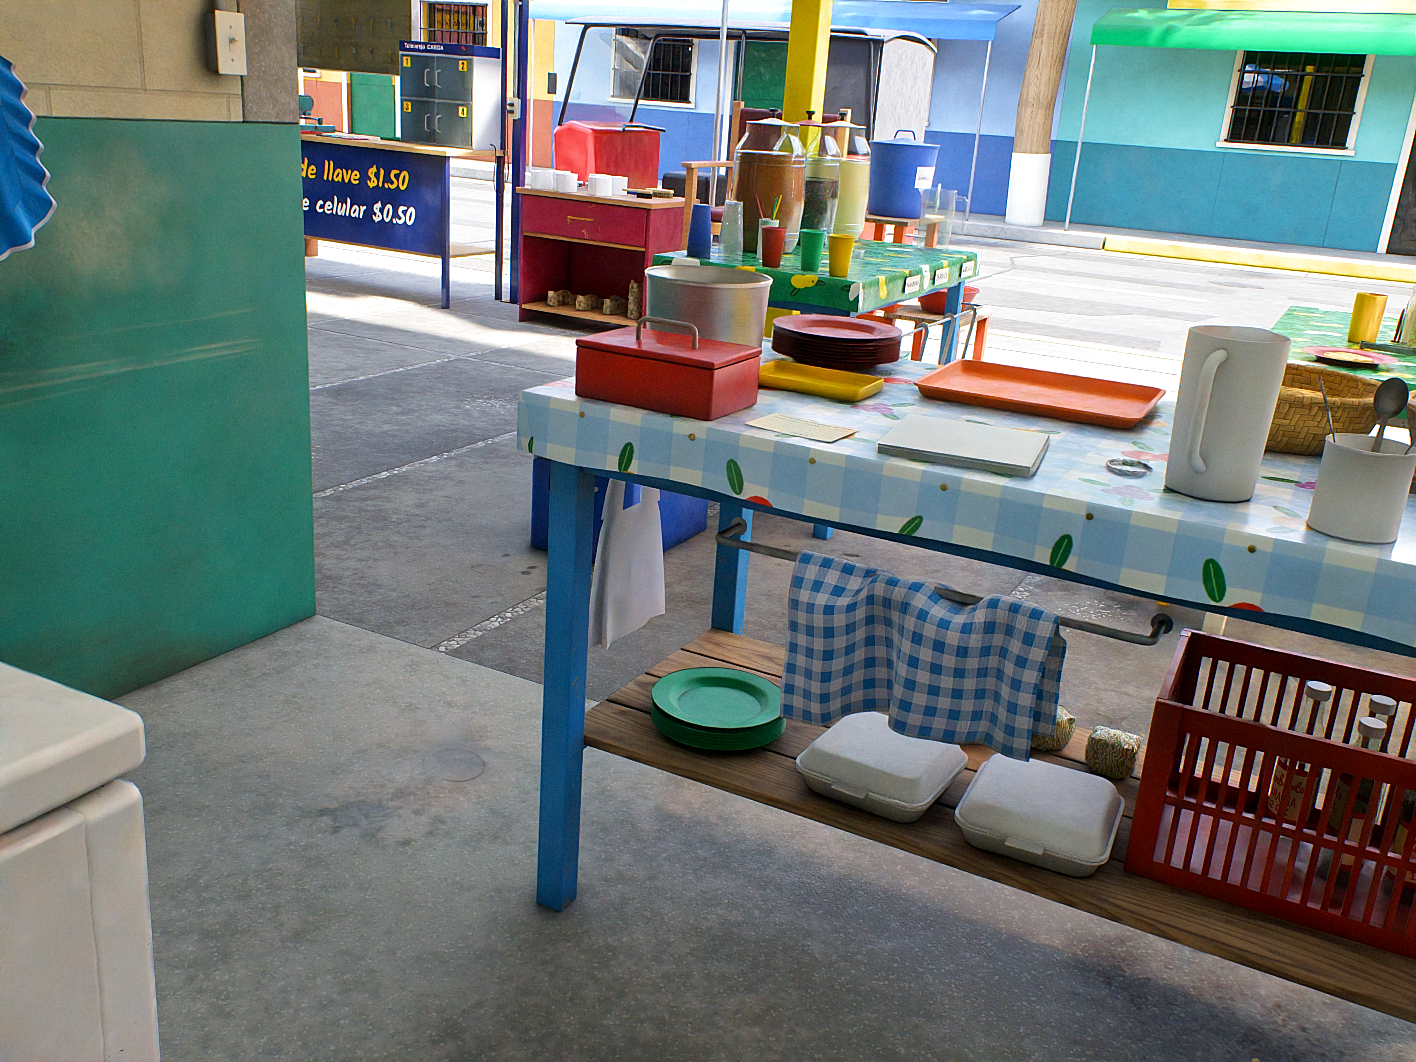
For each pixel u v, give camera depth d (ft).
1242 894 5.658
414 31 25.177
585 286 24.737
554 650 6.466
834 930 6.928
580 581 6.356
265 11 8.776
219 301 8.924
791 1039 6.108
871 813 6.192
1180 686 6.487
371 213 24.793
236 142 8.780
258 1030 5.937
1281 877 5.888
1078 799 5.978
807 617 5.375
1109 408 6.505
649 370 5.776
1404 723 9.920
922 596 5.153
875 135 26.556
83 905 2.737
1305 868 5.975
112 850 2.773
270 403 9.527
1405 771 5.234
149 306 8.436
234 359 9.145
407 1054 5.850
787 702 5.561
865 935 6.906
